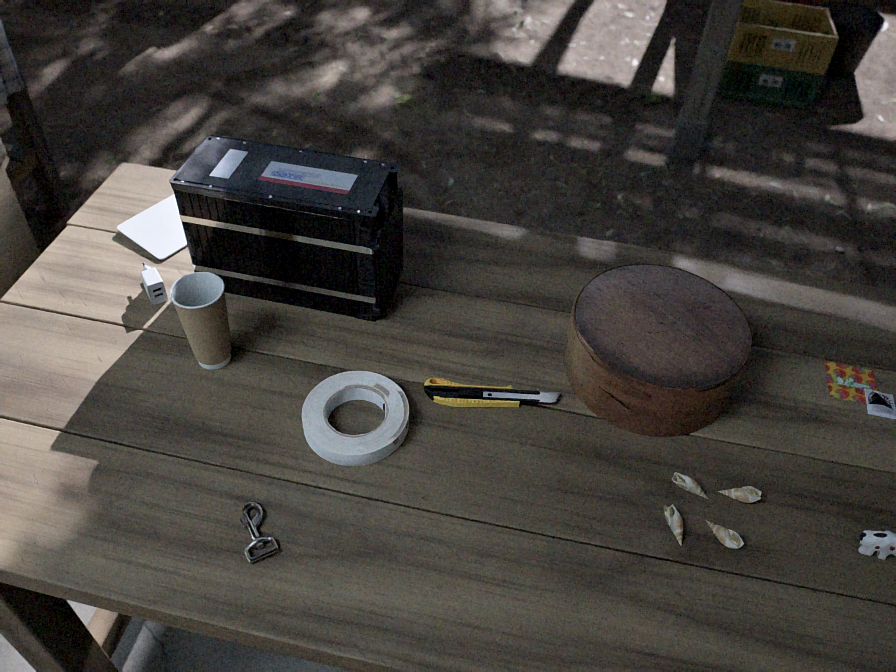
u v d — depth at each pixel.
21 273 1.876
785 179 2.857
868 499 0.928
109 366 1.025
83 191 2.617
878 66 3.583
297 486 0.908
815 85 3.143
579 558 0.858
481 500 0.906
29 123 2.265
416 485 0.917
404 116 3.046
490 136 2.968
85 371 1.017
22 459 0.915
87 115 2.962
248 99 3.090
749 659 0.784
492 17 3.739
